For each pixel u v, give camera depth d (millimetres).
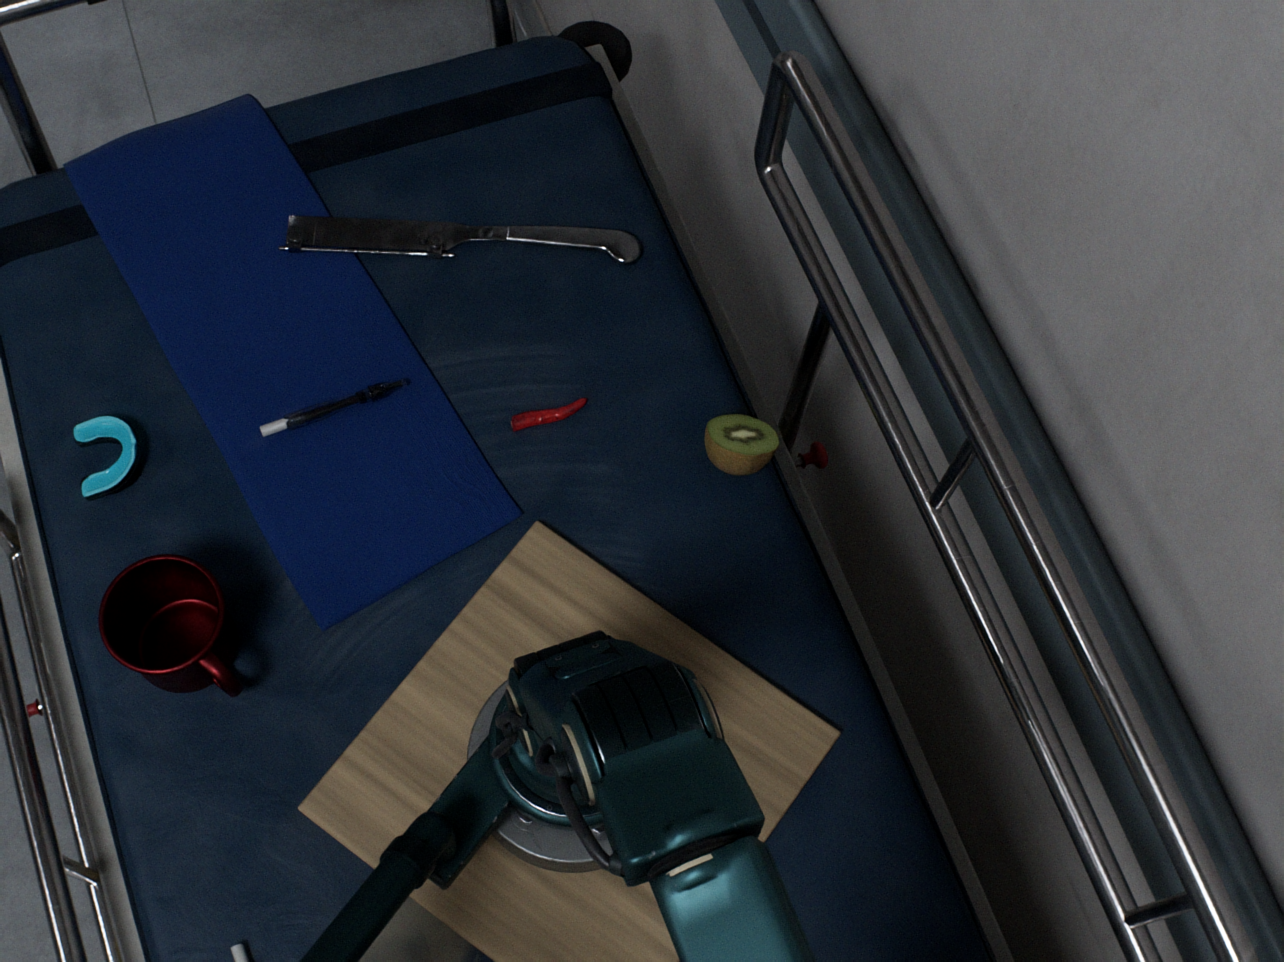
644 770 609
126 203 1236
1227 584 881
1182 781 966
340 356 1191
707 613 1121
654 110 1775
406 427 1168
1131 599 1008
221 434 1158
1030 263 998
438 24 2304
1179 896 831
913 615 1458
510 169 1272
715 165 1613
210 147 1261
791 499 1181
